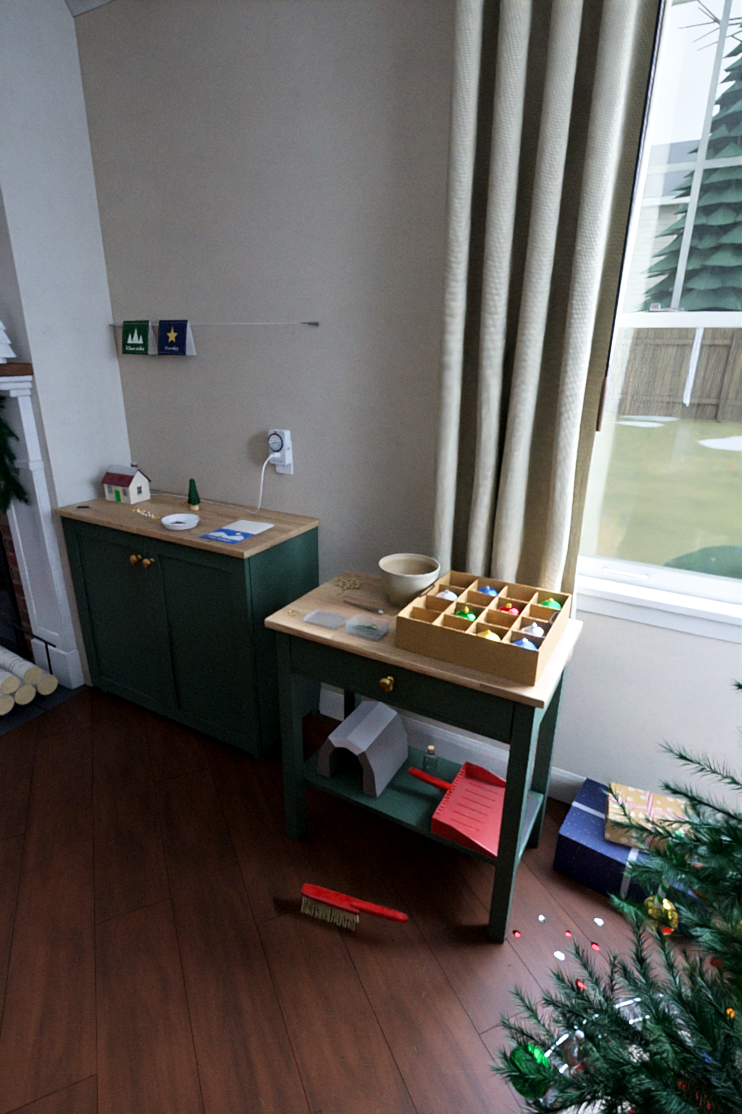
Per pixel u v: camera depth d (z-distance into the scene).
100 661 2.280
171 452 2.267
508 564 1.537
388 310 1.655
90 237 2.072
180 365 2.108
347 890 1.535
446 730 2.007
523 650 1.159
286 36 1.564
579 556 1.646
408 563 1.599
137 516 2.002
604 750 1.733
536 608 1.371
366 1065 1.160
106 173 2.012
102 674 2.302
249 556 1.698
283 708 1.539
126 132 1.918
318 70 1.549
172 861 1.615
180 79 1.761
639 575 1.580
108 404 2.259
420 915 1.470
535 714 1.176
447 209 1.352
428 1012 1.255
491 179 1.284
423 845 1.677
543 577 1.491
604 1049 0.786
